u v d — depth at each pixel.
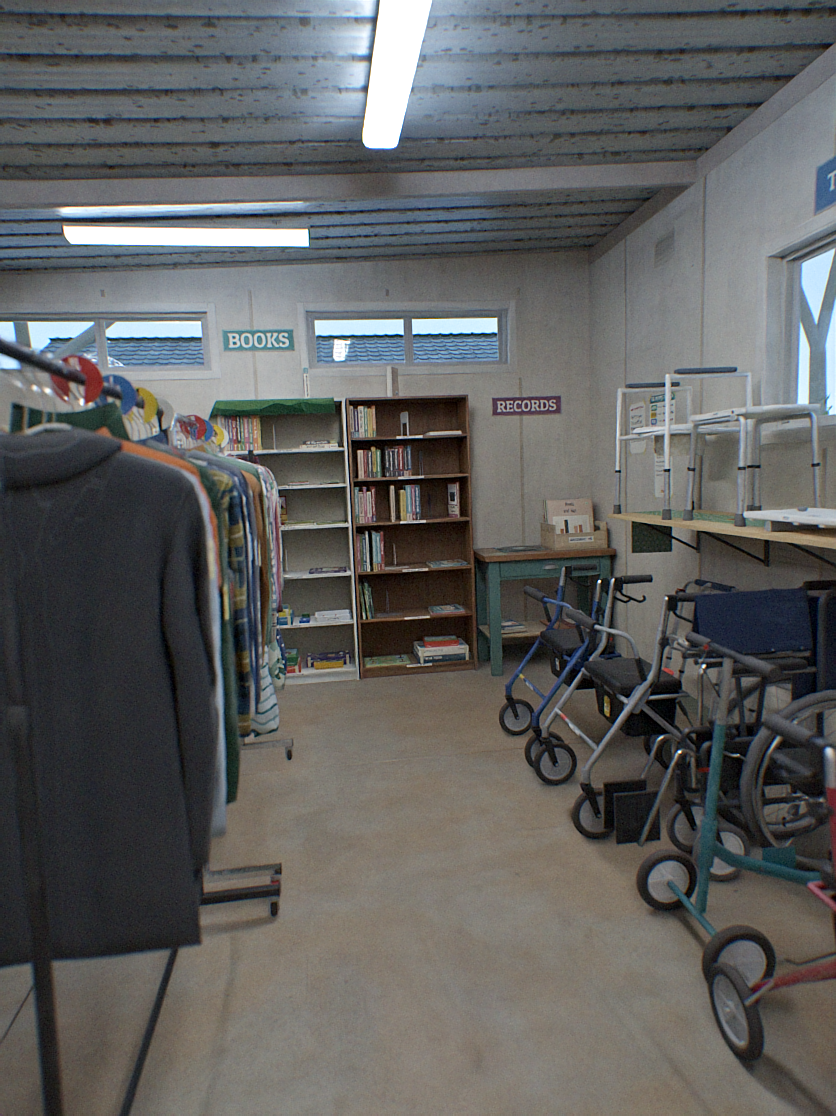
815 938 2.081
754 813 2.322
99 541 1.098
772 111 3.026
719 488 3.546
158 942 1.149
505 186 3.490
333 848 2.661
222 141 2.983
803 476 2.941
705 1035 1.748
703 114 3.124
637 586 4.521
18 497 1.066
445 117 2.944
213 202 3.344
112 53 2.351
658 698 2.672
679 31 2.498
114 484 1.082
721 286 3.444
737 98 3.013
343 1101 1.606
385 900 2.327
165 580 1.097
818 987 1.894
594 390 5.028
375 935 2.156
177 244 3.854
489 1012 1.840
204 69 2.471
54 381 1.321
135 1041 1.805
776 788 3.008
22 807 1.002
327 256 4.623
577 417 5.125
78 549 1.098
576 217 4.288
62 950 1.140
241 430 4.559
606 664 2.938
